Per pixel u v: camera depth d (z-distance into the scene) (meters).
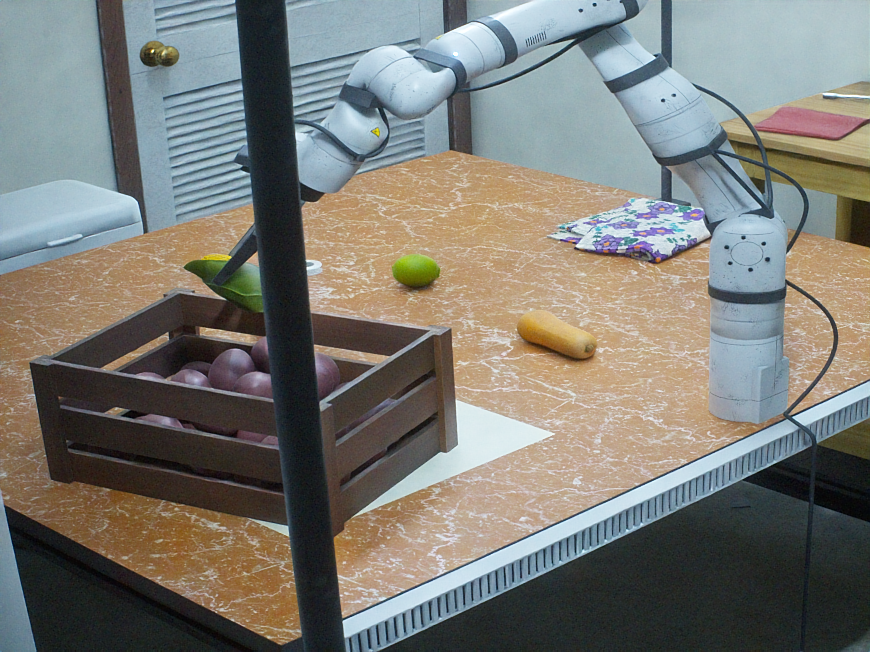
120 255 3.222
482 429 2.529
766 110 3.656
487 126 4.629
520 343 2.818
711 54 4.108
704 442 2.483
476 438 2.503
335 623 0.990
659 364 2.736
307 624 0.988
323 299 3.003
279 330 0.903
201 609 2.091
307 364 0.916
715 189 2.453
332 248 3.238
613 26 2.379
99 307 2.983
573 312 2.936
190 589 2.121
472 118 4.651
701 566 3.549
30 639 1.042
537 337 2.777
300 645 2.027
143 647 3.276
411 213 3.416
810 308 2.942
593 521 2.281
